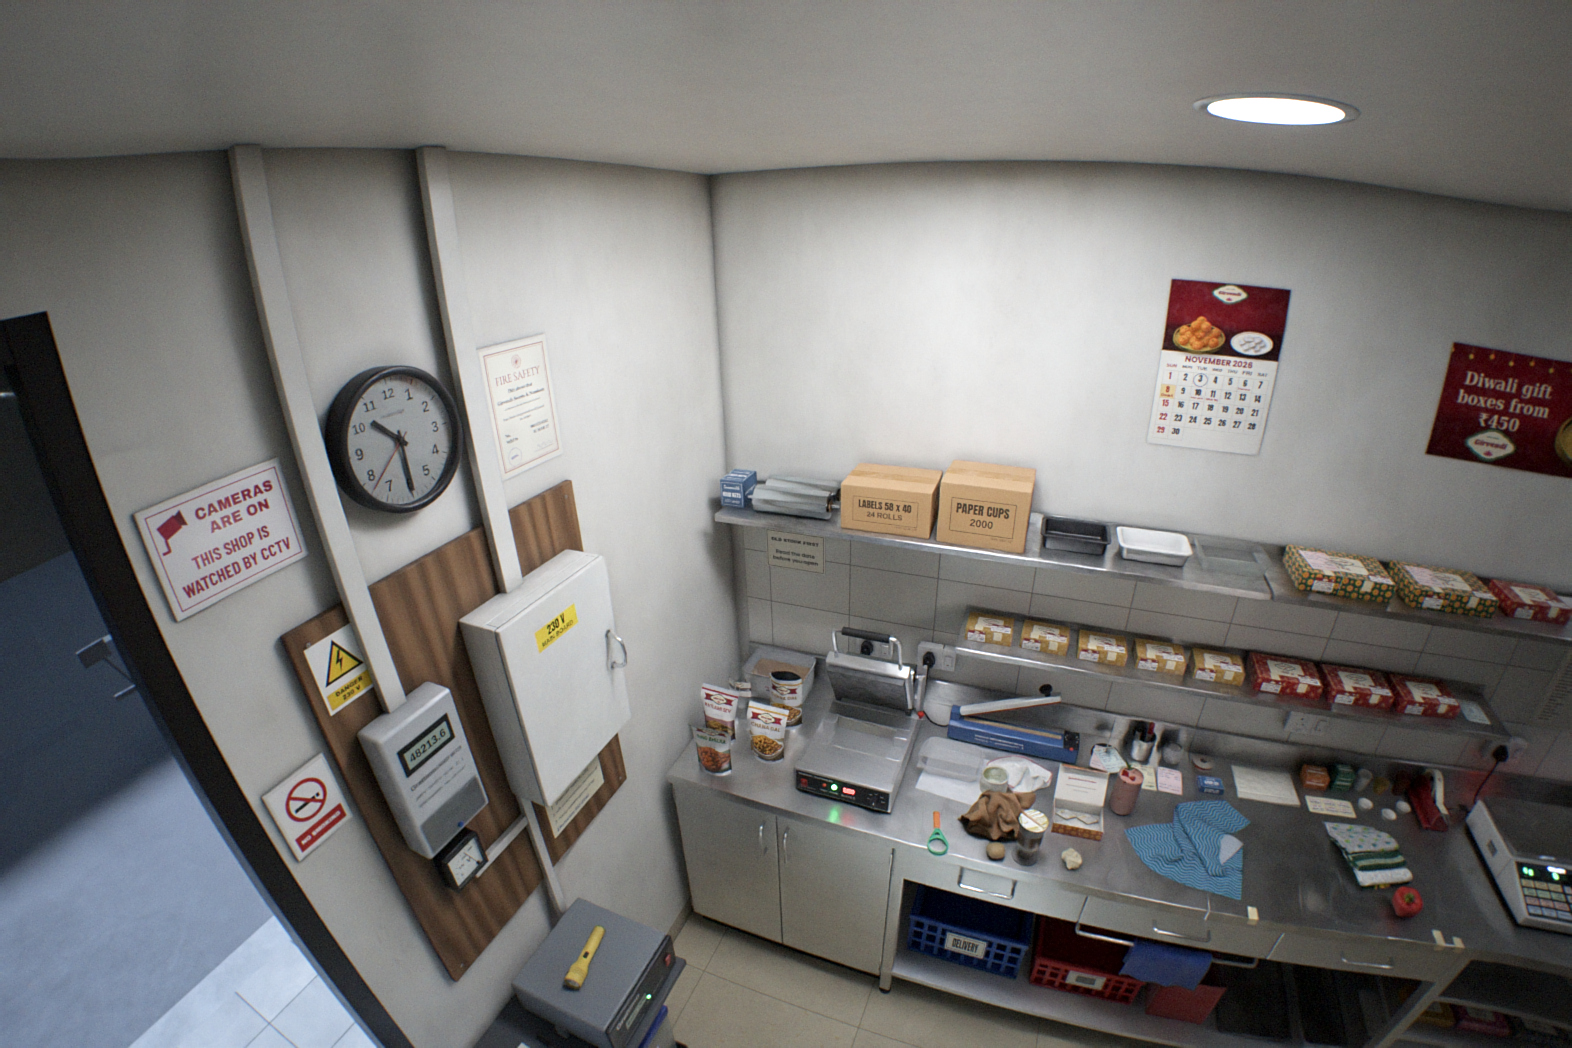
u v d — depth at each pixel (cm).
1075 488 186.2
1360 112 65.2
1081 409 176.7
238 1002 201.2
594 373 155.8
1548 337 119.1
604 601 151.1
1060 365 174.2
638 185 158.8
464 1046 137.0
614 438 167.2
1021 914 227.7
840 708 218.4
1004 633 195.9
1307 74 54.8
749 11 50.5
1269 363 152.3
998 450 190.6
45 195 53.6
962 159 159.3
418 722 110.1
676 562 205.8
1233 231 143.9
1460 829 156.3
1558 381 121.1
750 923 230.0
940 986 206.0
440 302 109.1
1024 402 182.1
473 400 118.0
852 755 198.1
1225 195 141.3
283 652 93.1
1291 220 137.2
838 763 195.3
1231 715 193.4
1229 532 173.4
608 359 159.9
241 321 80.0
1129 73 66.1
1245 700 168.4
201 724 81.6
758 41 59.5
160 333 69.9
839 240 183.0
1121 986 189.9
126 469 68.7
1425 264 127.1
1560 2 30.8
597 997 141.9
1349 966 141.8
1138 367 166.4
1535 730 152.2
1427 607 139.0
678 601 210.4
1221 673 173.7
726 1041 205.0
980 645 198.3
